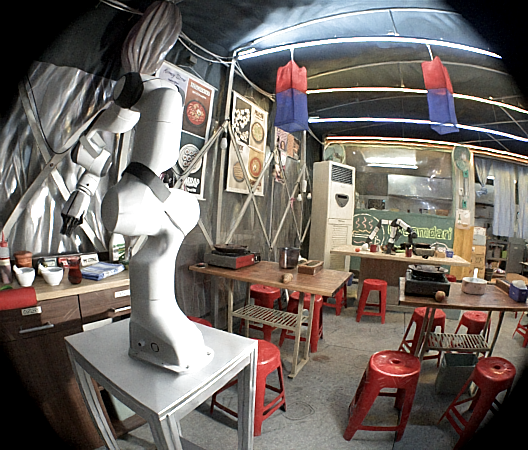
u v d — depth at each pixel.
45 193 1.165
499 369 0.775
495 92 1.983
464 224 3.703
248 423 0.686
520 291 0.962
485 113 2.685
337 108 3.690
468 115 3.023
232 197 4.924
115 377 0.419
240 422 0.697
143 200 0.502
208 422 1.187
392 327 2.641
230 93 2.166
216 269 1.874
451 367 1.262
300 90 1.832
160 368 0.495
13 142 1.431
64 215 0.808
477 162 3.600
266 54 2.214
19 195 1.620
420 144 4.015
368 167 6.673
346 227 4.176
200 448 0.748
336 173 4.063
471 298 1.195
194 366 0.517
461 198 3.738
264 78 2.687
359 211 4.645
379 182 7.224
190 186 1.967
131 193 0.486
